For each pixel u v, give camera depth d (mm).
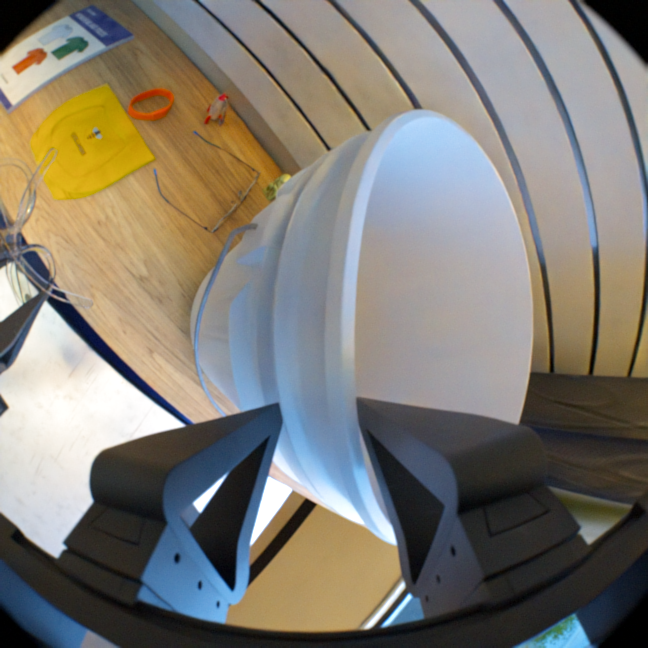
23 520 219
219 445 56
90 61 194
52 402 305
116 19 181
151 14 219
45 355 301
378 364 420
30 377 280
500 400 259
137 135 290
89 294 282
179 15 207
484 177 193
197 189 364
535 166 193
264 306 116
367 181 82
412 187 238
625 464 152
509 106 164
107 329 299
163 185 331
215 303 229
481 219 241
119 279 307
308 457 112
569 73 92
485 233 252
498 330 284
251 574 1119
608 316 229
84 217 266
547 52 91
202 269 380
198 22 219
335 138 322
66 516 287
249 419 78
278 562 1127
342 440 80
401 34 161
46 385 300
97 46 183
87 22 137
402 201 266
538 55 104
